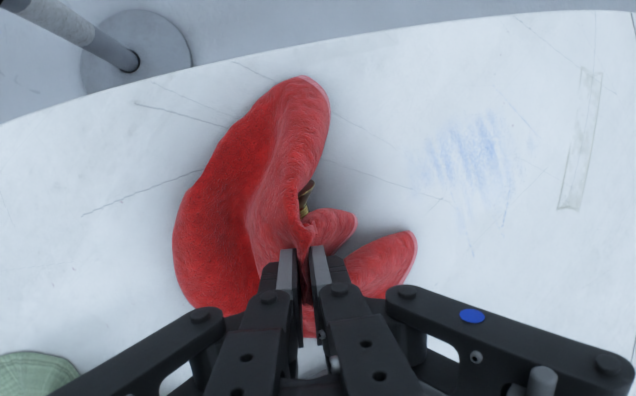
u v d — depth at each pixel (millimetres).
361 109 194
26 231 169
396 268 192
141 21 775
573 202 237
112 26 763
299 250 122
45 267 175
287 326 81
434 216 216
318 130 156
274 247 143
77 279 179
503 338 67
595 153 234
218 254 177
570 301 256
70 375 184
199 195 163
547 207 233
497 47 203
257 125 176
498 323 72
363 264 161
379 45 189
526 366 60
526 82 212
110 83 774
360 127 196
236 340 67
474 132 210
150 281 188
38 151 163
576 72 218
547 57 211
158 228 184
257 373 57
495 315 75
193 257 168
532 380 55
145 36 772
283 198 126
